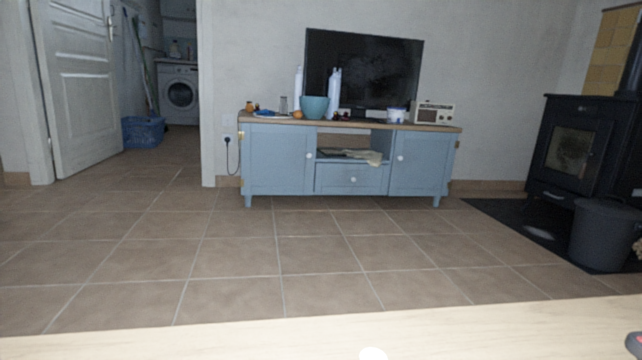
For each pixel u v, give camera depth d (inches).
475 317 16.48
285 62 82.61
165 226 62.96
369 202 84.65
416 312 16.53
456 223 75.03
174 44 187.74
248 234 62.21
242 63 80.82
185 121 188.50
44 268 47.21
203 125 83.22
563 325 16.37
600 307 18.06
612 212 55.21
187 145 137.19
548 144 76.73
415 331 15.21
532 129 101.53
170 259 51.88
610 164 64.08
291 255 55.78
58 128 81.89
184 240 58.17
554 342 15.17
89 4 94.61
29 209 65.94
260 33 79.67
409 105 82.66
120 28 123.69
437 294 47.94
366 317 15.90
